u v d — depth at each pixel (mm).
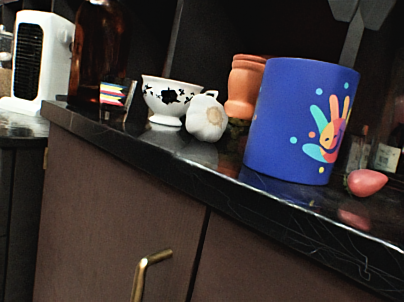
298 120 219
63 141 439
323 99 214
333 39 654
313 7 684
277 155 228
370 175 209
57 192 456
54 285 469
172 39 618
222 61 737
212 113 335
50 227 478
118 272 336
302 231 172
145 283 301
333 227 160
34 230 539
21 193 503
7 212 496
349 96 222
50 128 474
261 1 779
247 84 395
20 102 696
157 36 1003
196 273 262
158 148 264
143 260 251
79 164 402
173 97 415
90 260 383
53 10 1066
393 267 141
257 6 778
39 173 516
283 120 224
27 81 681
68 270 432
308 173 226
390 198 241
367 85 455
